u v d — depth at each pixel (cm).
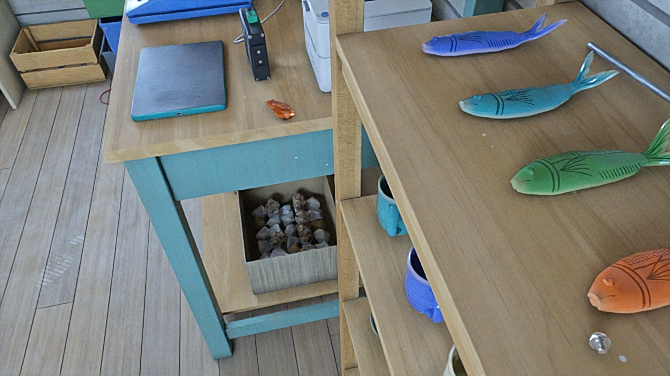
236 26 119.4
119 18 275.5
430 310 68.7
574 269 38.4
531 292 37.0
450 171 46.2
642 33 59.8
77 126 238.6
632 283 35.7
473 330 35.0
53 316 167.7
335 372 151.4
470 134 49.8
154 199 102.1
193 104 95.9
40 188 210.1
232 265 160.5
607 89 54.3
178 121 94.4
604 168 44.0
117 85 103.2
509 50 60.4
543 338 34.5
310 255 144.3
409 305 72.4
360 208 85.8
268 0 128.5
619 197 43.4
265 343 158.5
